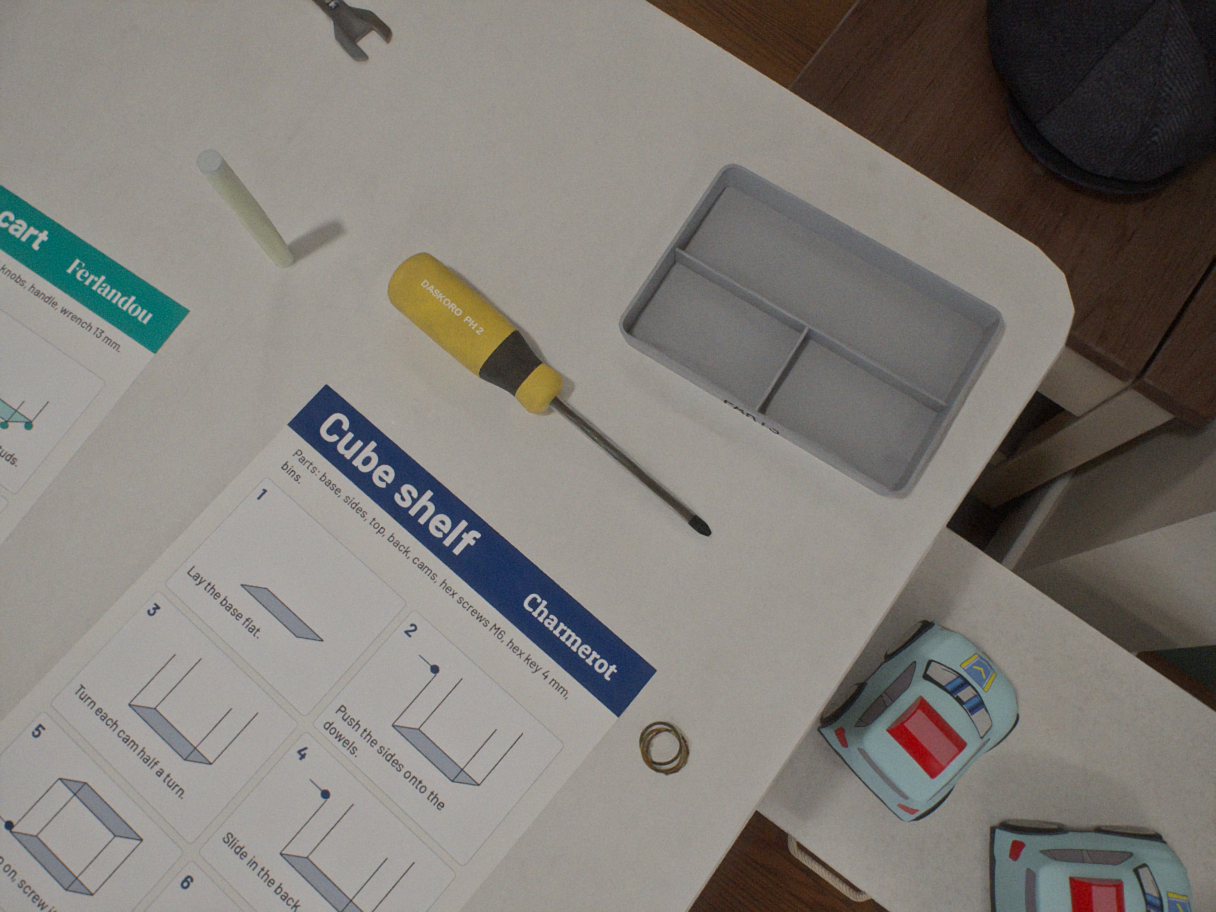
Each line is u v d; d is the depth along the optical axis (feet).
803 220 1.704
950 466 1.619
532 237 1.724
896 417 1.633
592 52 1.811
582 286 1.701
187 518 1.611
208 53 1.819
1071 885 2.450
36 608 1.578
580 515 1.606
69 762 1.520
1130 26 2.495
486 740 1.522
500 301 1.696
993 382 1.653
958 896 2.733
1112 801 2.788
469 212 1.737
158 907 1.469
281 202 1.745
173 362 1.676
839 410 1.637
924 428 1.628
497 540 1.596
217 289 1.707
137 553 1.598
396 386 1.661
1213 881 2.735
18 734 1.531
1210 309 2.651
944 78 2.827
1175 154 2.546
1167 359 2.619
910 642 2.732
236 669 1.551
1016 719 2.690
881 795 2.684
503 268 1.711
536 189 1.746
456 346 1.587
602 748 1.518
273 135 1.777
